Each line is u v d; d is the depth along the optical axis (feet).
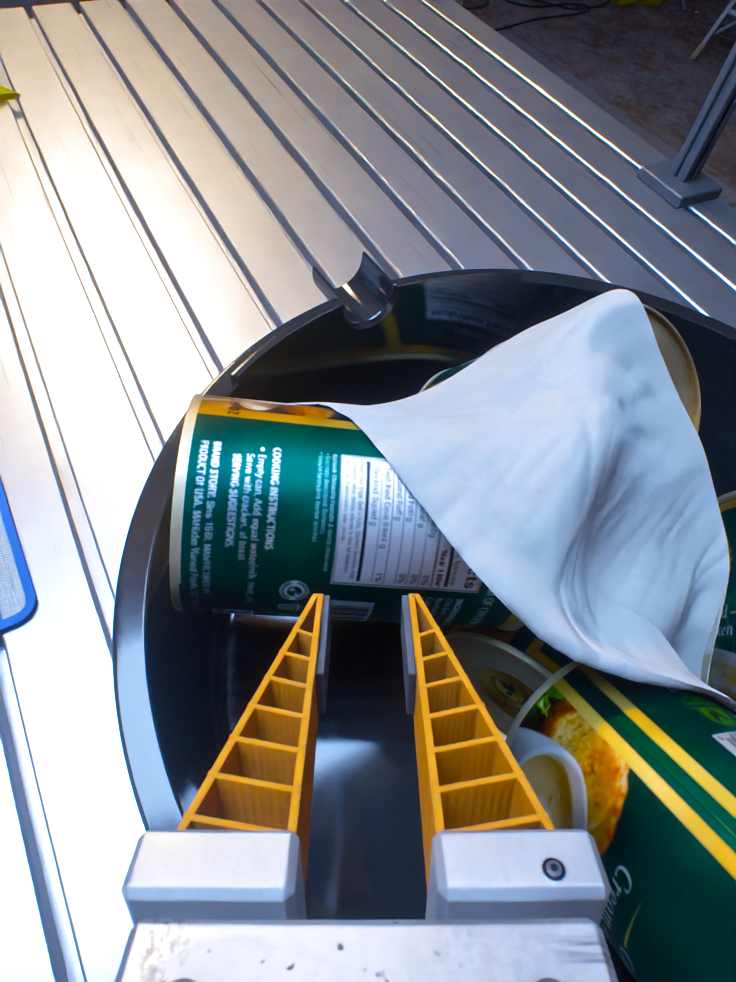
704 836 0.506
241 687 0.967
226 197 1.703
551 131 2.113
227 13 2.432
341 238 1.650
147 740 0.604
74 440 1.204
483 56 2.409
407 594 0.673
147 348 1.358
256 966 0.269
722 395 1.108
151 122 1.927
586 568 0.777
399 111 2.081
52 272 1.465
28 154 1.730
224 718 0.938
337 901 0.823
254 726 0.452
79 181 1.680
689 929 0.478
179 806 0.575
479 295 1.082
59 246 1.521
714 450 1.175
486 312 1.114
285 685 0.473
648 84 9.125
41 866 0.850
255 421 0.658
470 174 1.899
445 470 0.656
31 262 1.478
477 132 2.054
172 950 0.274
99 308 1.469
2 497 1.104
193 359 1.353
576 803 0.605
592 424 0.716
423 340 1.129
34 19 2.306
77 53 2.098
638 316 0.833
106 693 0.949
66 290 1.436
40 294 1.420
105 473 1.169
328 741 0.936
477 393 0.846
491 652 0.826
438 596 0.679
